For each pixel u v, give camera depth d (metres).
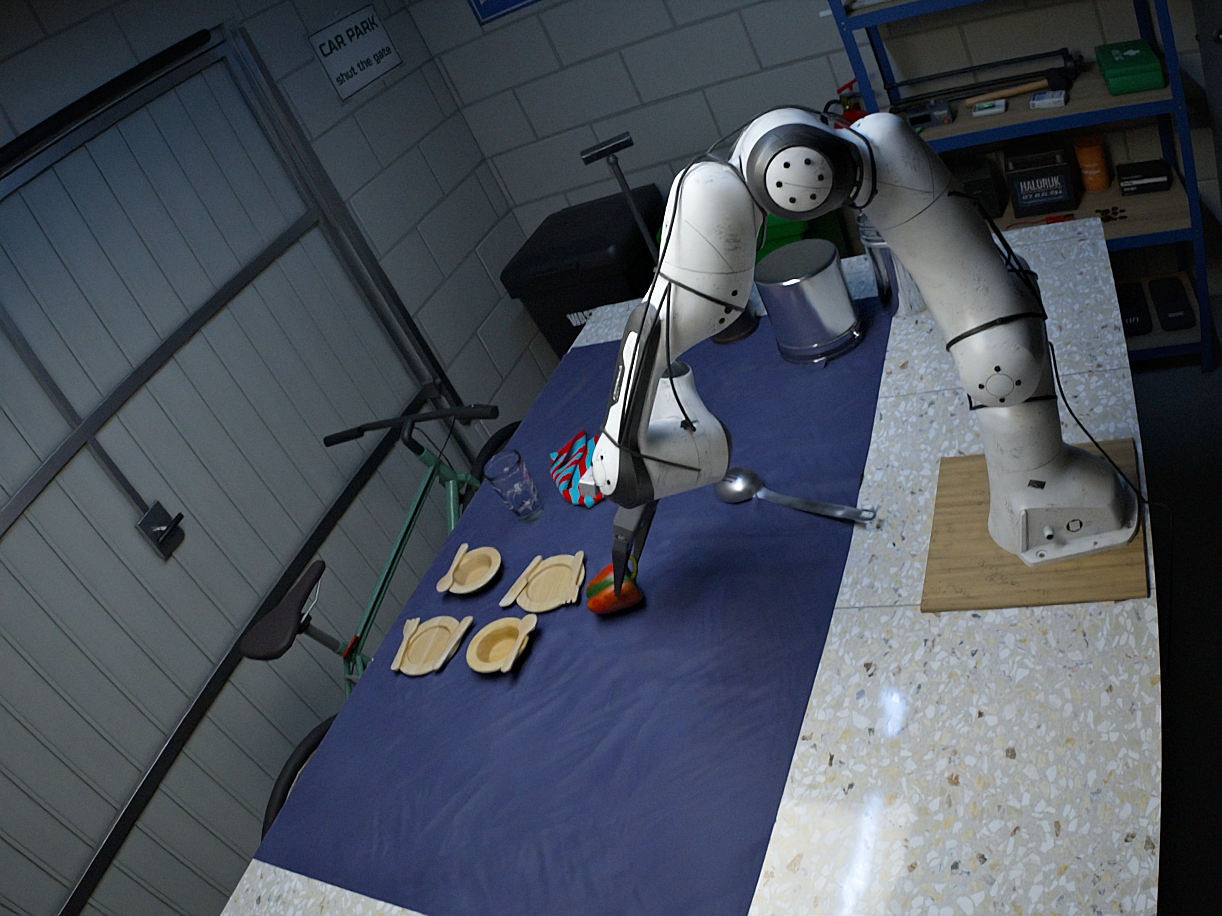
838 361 1.746
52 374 1.856
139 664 1.980
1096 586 1.076
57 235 1.880
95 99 1.902
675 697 1.258
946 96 2.584
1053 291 1.631
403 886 1.163
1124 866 0.785
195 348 2.241
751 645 1.277
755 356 1.893
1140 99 2.064
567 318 3.069
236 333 2.367
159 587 2.066
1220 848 1.432
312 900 1.197
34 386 1.810
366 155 2.822
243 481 2.343
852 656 1.185
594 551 1.597
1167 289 2.641
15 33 1.718
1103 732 0.922
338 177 2.705
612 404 1.086
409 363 2.944
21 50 1.735
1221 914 1.334
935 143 2.352
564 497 1.750
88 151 1.956
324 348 2.655
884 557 1.301
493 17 2.972
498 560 1.642
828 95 2.802
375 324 2.857
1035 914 0.794
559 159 3.293
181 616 2.112
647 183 3.247
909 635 1.170
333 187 2.641
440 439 3.078
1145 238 2.287
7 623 1.682
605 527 1.636
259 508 2.381
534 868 1.112
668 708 1.247
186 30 2.188
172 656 2.069
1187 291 2.620
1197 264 2.265
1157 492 2.225
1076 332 1.506
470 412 2.110
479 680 1.453
